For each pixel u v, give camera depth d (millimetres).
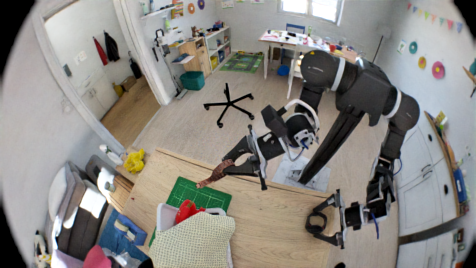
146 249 328
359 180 1257
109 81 2262
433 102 673
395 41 1261
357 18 1615
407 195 832
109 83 2066
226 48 3054
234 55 3158
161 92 1923
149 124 1890
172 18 1499
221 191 465
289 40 1778
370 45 1914
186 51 1961
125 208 409
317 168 656
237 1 2201
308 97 383
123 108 2242
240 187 472
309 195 440
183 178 491
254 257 335
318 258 310
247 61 2897
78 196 502
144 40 1263
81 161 843
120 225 311
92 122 940
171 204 432
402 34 990
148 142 1688
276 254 336
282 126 243
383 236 821
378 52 1917
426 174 609
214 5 2303
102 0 956
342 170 1353
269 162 1470
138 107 2186
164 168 519
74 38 883
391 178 278
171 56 1874
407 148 1000
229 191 465
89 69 1604
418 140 812
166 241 242
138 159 862
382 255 694
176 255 228
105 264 371
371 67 234
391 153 297
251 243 362
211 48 2496
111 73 2239
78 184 526
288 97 2054
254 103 2019
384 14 1162
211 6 2230
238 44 3131
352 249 848
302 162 925
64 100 546
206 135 1711
